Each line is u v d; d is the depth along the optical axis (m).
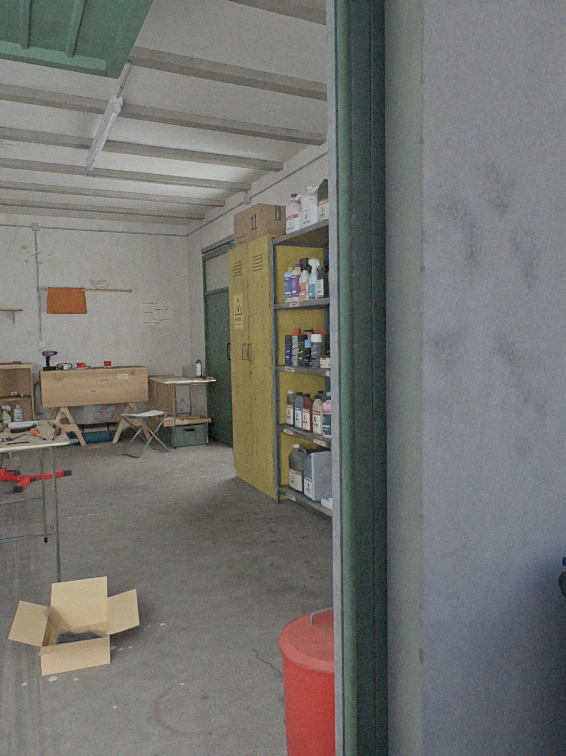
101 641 1.979
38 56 1.774
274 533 3.334
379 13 0.694
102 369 6.175
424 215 0.656
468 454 0.709
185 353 7.229
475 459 0.715
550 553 0.786
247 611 2.404
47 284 6.479
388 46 0.695
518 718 0.779
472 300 0.696
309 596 2.530
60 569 2.876
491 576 0.740
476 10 0.670
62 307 6.464
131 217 6.583
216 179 5.037
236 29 2.567
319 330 3.662
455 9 0.657
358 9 0.681
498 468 0.733
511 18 0.694
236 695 1.848
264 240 3.889
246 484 4.431
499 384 0.725
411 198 0.670
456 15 0.658
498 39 0.688
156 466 5.098
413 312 0.677
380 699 0.762
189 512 3.759
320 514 3.360
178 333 7.173
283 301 3.914
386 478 0.743
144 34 2.596
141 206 6.033
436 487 0.690
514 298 0.726
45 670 1.977
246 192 5.232
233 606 2.450
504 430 0.733
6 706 1.816
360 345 0.712
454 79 0.663
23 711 1.790
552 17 0.724
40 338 6.483
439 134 0.658
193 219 6.761
